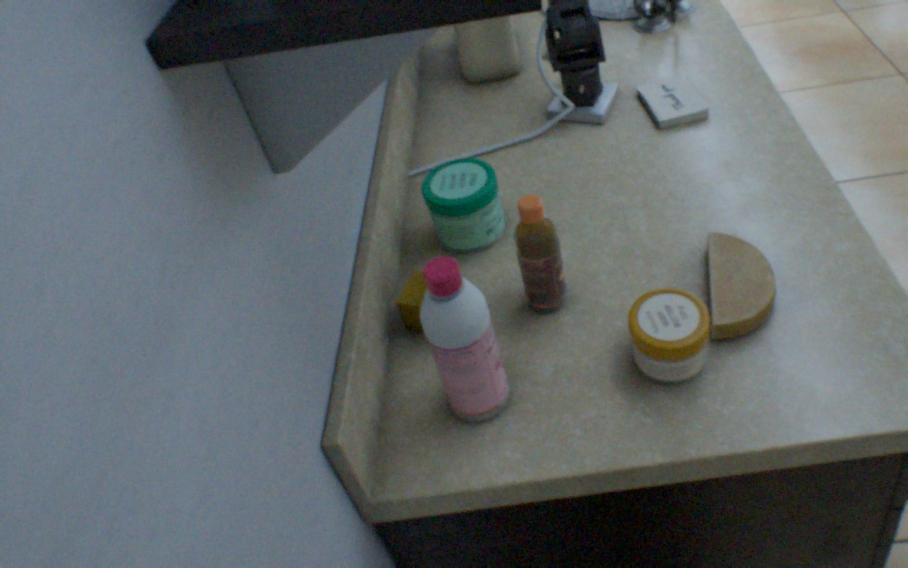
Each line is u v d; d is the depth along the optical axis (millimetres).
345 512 660
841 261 833
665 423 703
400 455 716
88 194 370
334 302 716
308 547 569
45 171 342
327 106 577
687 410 711
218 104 531
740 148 1020
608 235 920
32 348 317
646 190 978
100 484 346
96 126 385
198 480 430
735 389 722
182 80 483
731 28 1290
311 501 588
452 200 883
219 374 473
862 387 705
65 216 351
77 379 342
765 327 776
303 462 584
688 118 1083
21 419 305
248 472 492
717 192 955
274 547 513
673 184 980
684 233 904
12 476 296
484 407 718
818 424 681
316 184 716
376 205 870
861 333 753
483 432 723
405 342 828
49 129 349
